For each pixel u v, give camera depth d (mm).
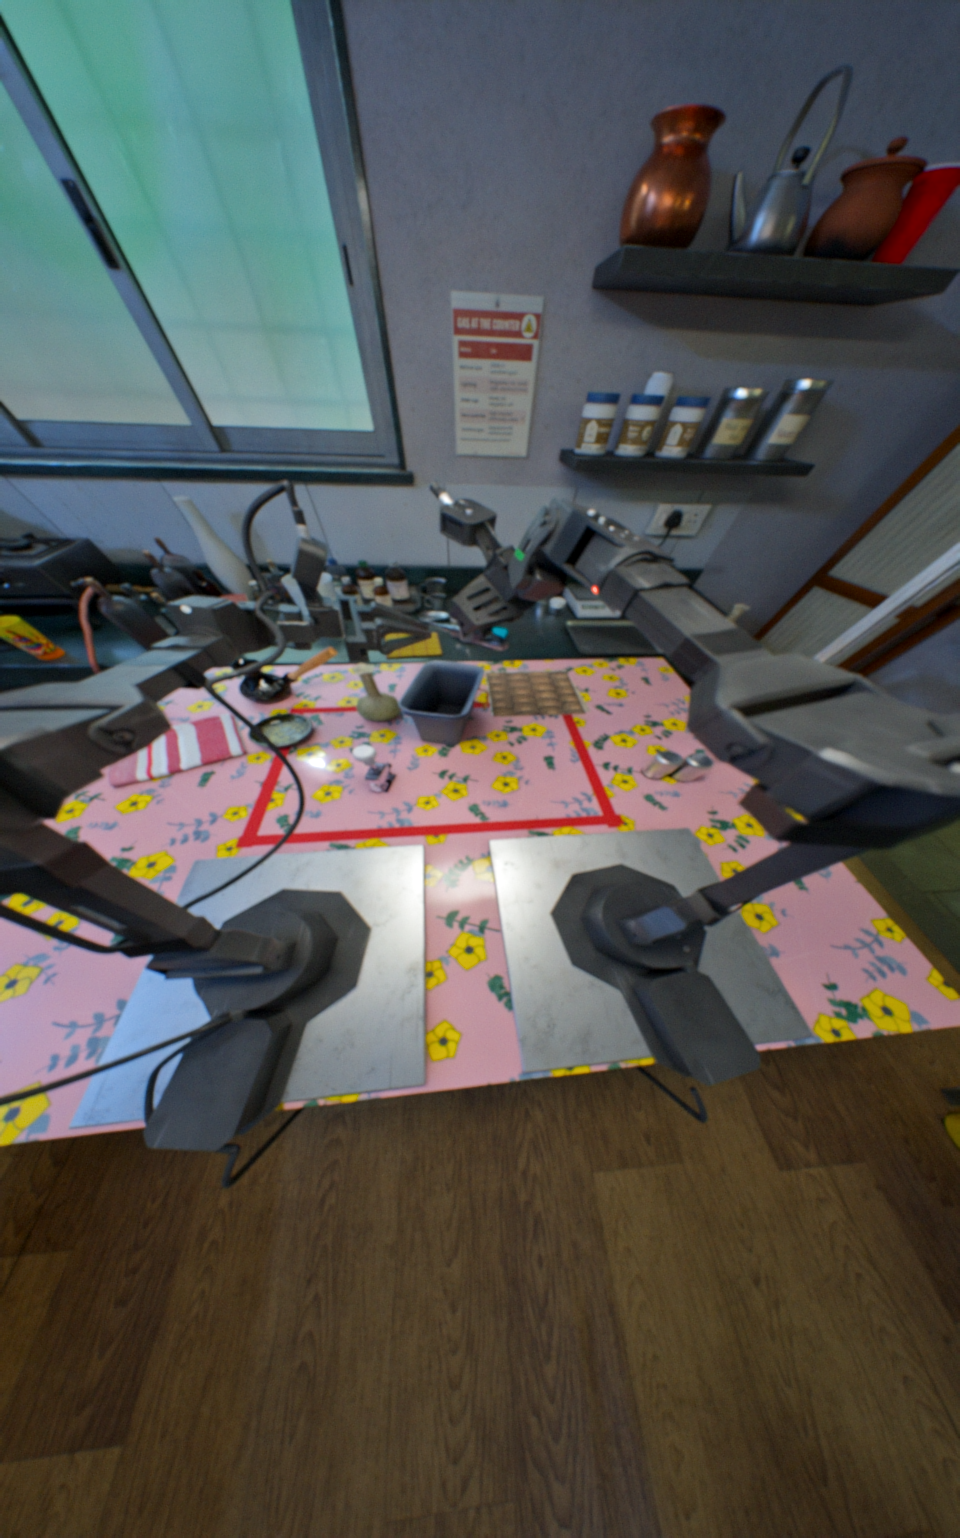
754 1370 681
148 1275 733
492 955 448
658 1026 368
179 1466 606
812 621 1350
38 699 193
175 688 256
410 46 530
